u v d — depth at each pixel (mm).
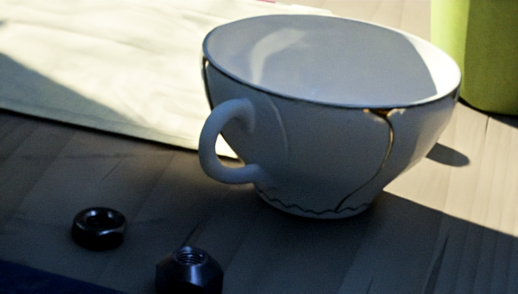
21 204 384
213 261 338
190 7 602
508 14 479
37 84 478
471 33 494
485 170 453
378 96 434
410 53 426
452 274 372
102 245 361
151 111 464
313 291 353
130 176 414
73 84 482
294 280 358
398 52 430
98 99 470
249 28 425
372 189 387
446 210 416
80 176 409
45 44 524
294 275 361
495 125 499
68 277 336
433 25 521
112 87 484
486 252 388
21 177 403
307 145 359
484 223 409
